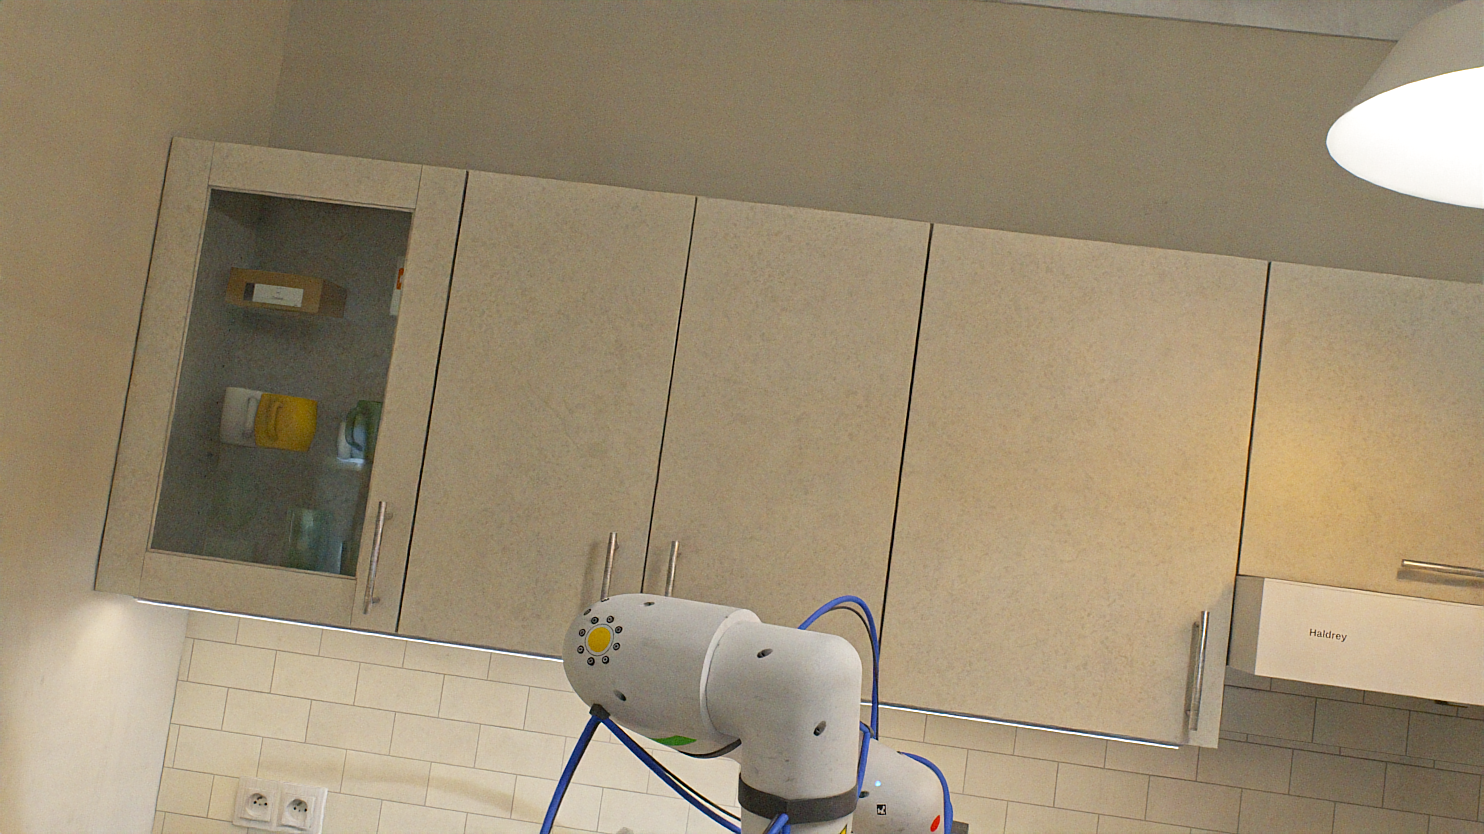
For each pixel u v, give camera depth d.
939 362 2.148
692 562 2.145
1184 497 2.104
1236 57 2.496
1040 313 2.145
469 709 2.473
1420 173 1.286
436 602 2.167
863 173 2.522
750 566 2.139
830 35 2.550
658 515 2.156
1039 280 2.149
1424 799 2.350
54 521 2.085
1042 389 2.134
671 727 1.305
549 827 1.270
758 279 2.179
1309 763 2.368
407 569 2.188
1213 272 2.133
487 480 2.179
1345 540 2.082
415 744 2.473
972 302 2.153
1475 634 1.913
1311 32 2.482
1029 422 2.130
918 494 2.132
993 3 2.535
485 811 2.454
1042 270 2.151
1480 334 2.097
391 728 2.479
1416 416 2.092
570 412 2.180
